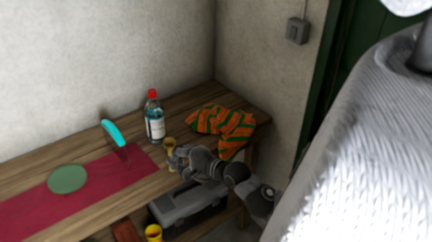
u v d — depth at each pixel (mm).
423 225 232
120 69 1495
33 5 1160
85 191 1249
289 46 1384
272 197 880
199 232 1826
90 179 1294
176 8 1521
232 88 1800
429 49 333
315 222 285
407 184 239
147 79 1614
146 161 1374
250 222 2142
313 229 289
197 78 1816
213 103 1593
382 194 246
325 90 1368
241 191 904
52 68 1306
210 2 1623
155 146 1446
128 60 1498
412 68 355
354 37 1234
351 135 267
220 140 1456
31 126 1368
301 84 1410
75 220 1152
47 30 1228
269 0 1376
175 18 1544
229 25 1628
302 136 1527
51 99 1365
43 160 1369
